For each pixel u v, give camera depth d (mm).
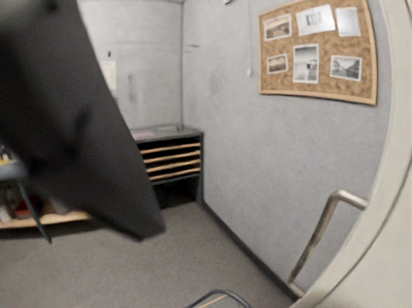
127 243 1271
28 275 582
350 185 478
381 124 336
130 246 1242
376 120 351
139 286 880
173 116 1975
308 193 675
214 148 1439
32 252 819
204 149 1621
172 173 1561
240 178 1165
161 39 1579
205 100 1441
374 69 298
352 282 71
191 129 1687
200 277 1004
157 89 1775
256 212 1049
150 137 1346
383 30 205
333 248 538
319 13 395
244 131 1045
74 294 654
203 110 1508
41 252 872
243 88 972
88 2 977
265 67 763
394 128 52
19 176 748
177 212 1768
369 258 63
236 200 1251
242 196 1172
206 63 1308
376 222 65
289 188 781
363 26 265
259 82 822
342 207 512
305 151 668
